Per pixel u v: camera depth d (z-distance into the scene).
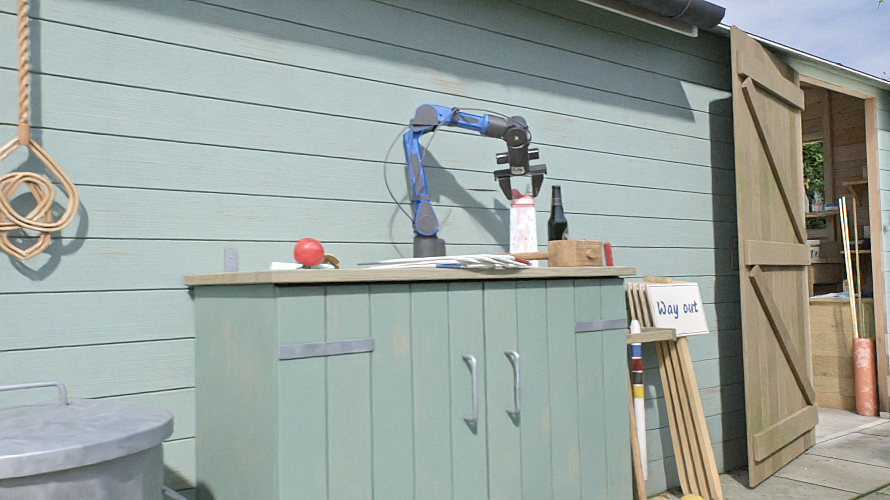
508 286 1.653
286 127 1.826
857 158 4.928
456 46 2.183
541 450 1.691
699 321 2.624
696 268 2.896
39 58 1.496
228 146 1.732
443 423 1.520
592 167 2.540
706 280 2.935
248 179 1.757
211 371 1.551
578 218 2.482
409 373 1.473
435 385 1.512
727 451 2.963
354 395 1.392
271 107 1.806
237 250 1.731
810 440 3.292
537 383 1.694
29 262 1.466
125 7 1.604
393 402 1.446
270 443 1.319
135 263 1.589
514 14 2.340
